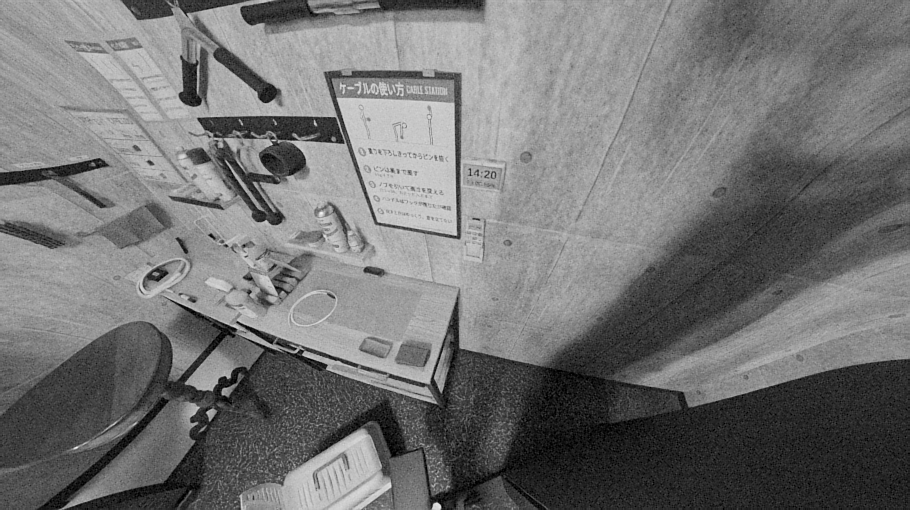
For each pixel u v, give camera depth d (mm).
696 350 917
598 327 940
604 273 696
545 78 375
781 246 479
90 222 785
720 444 348
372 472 865
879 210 361
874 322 568
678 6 264
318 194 717
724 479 256
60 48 491
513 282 835
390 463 776
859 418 225
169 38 419
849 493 164
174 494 777
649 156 426
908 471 165
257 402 1219
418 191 607
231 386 1262
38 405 565
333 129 530
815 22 233
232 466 978
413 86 419
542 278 781
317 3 314
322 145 574
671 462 386
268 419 1164
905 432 192
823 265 479
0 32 501
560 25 317
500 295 918
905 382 245
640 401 1334
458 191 571
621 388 1394
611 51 325
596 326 937
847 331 623
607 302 801
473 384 1397
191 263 990
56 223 711
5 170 630
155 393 657
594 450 731
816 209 395
